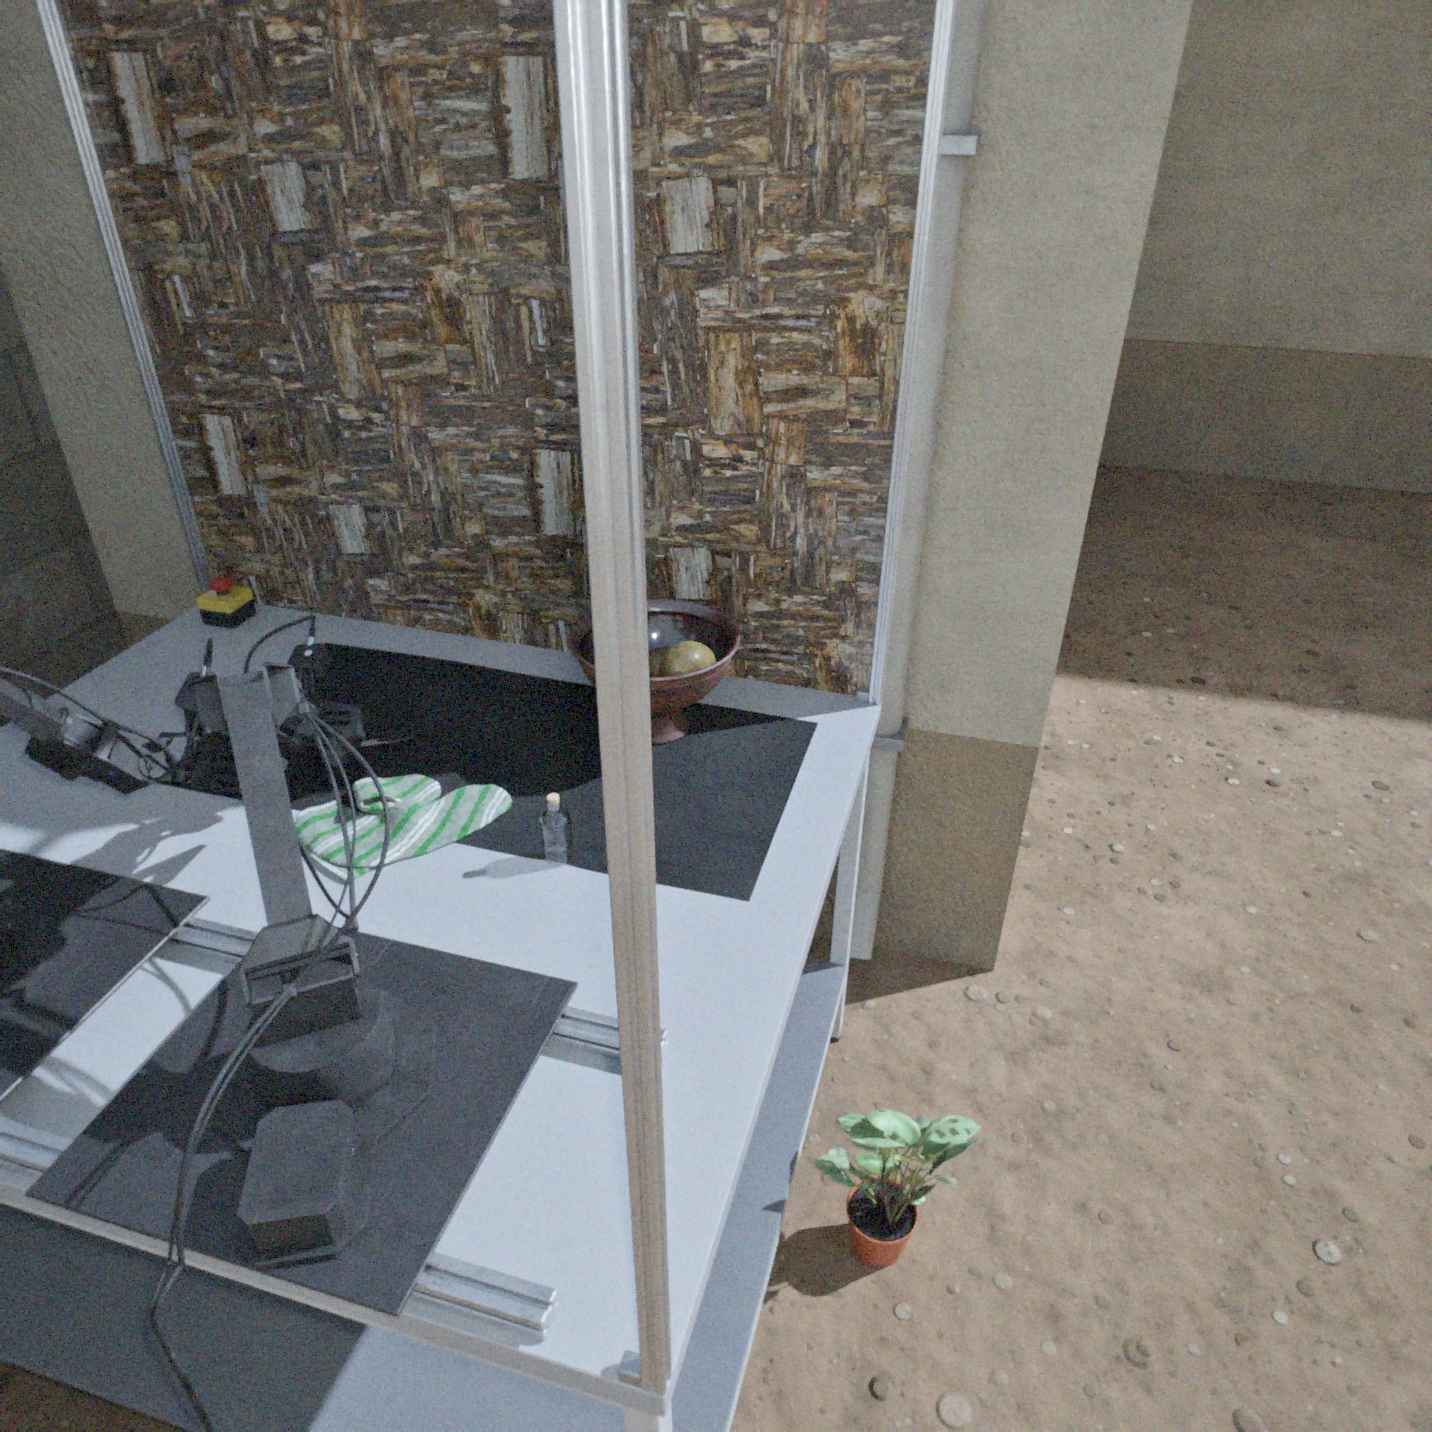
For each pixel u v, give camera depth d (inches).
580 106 14.49
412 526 72.49
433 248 61.88
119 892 50.67
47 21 60.83
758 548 65.91
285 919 39.11
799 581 66.28
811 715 67.30
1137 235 60.25
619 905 22.26
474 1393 54.29
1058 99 57.90
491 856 55.32
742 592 67.84
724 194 55.84
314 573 77.10
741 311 58.72
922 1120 66.54
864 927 86.51
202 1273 59.50
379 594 76.39
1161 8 54.71
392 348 65.97
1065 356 64.56
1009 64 57.66
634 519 17.99
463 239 61.10
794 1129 67.72
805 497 63.29
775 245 56.43
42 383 85.91
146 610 95.99
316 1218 34.63
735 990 47.55
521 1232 37.76
